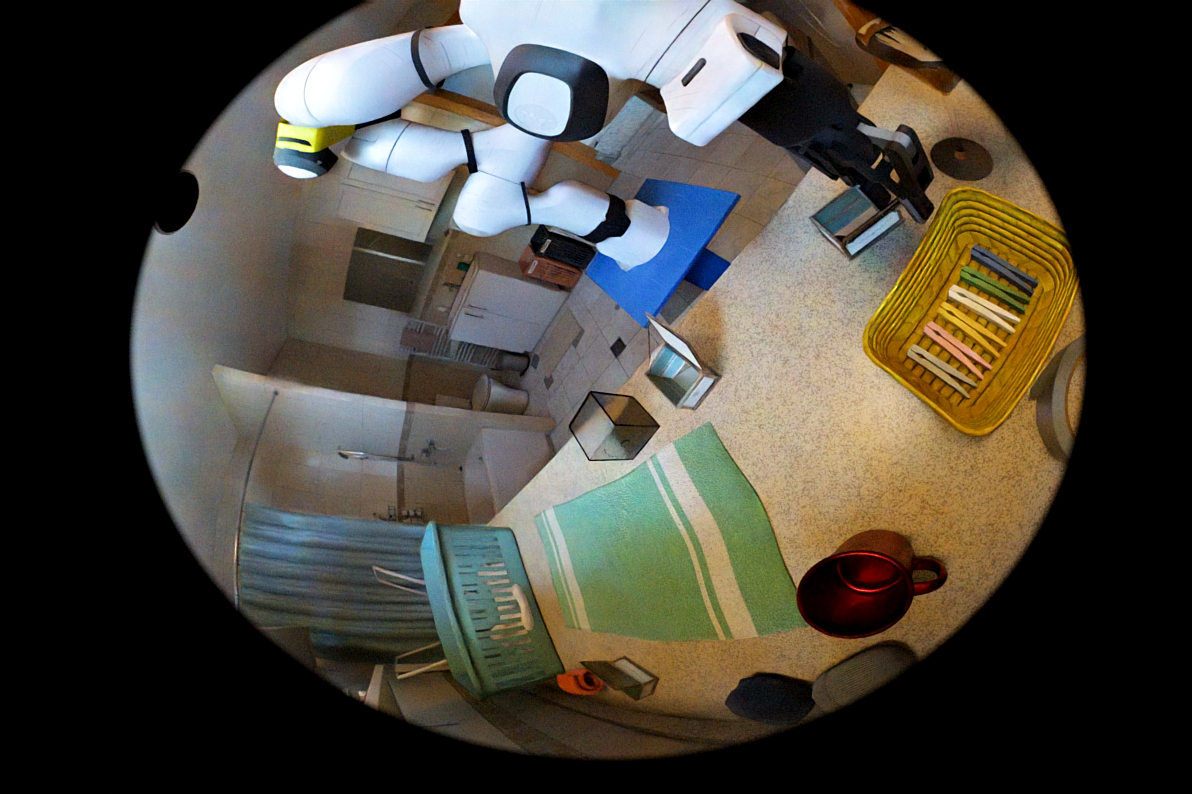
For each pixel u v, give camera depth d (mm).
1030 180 83
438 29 137
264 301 1645
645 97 2036
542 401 2733
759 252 358
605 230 574
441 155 378
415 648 711
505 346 2941
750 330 350
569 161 2457
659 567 347
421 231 2029
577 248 2500
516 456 2130
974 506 120
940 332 175
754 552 261
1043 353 77
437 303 2829
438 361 3336
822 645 155
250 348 1552
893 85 184
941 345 174
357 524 1096
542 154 450
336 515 1533
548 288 2650
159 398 504
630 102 3018
